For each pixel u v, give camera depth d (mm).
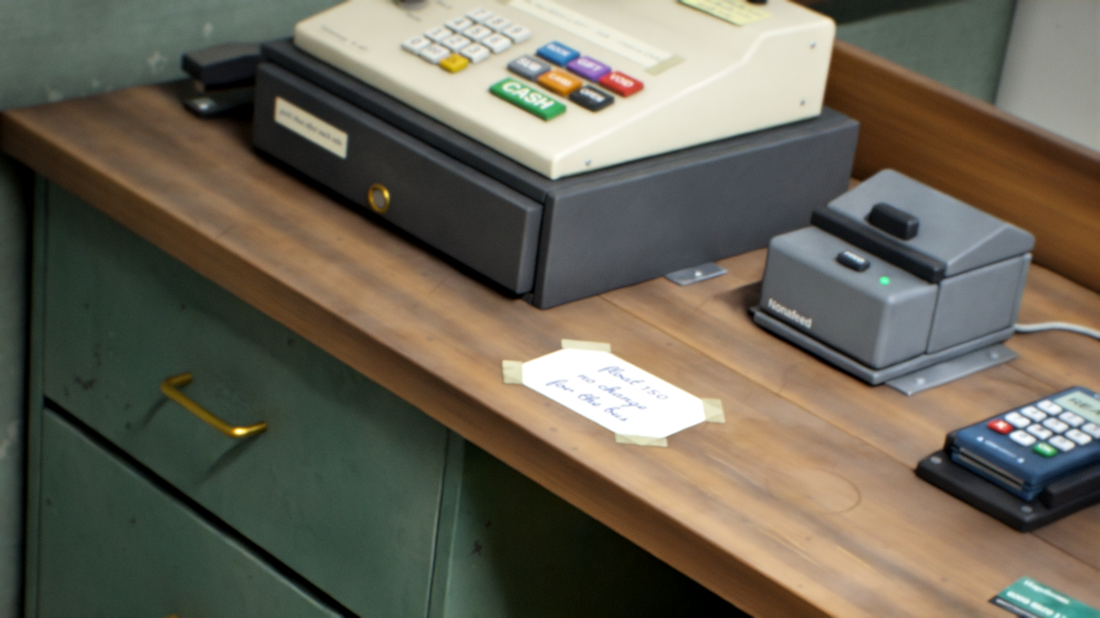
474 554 2196
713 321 2239
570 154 2185
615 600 2369
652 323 2220
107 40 2508
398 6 2396
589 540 2301
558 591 2302
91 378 2505
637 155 2246
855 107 2546
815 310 2180
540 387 2086
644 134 2240
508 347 2143
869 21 3335
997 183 2447
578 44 2327
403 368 2112
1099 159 2361
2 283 2551
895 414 2127
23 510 2702
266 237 2272
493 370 2103
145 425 2459
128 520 2527
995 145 2436
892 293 2126
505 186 2201
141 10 2521
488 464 2156
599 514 1987
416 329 2150
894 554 1924
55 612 2678
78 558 2615
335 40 2349
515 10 2382
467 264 2240
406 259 2269
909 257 2161
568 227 2186
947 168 2484
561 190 2172
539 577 2274
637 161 2251
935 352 2205
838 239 2210
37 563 2680
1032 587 1905
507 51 2321
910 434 2099
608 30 2344
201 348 2357
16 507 2693
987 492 1998
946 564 1921
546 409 2055
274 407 2300
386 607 2261
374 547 2250
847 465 2038
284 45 2389
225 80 2484
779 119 2362
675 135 2270
